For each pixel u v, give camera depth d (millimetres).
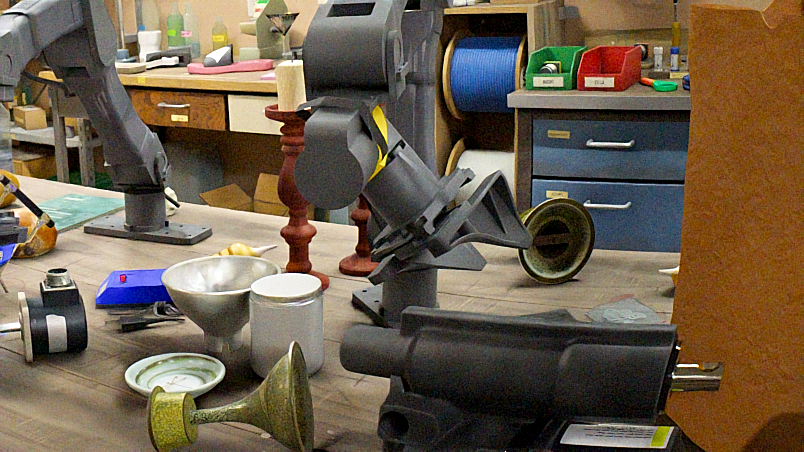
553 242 1048
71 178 4065
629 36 2520
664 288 923
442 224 742
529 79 2201
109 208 1629
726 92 584
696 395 582
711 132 609
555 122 2124
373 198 792
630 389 468
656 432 476
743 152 558
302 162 744
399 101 978
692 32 638
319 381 881
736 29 569
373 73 769
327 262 1253
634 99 1939
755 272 521
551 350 523
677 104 1854
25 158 4138
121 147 1390
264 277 944
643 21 2509
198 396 880
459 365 559
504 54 2618
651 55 2467
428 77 971
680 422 597
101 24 1260
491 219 768
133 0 4027
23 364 993
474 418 565
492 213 768
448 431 566
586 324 519
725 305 562
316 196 743
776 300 482
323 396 845
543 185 2152
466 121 2902
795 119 485
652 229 1926
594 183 2048
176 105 3042
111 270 1309
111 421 838
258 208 3202
